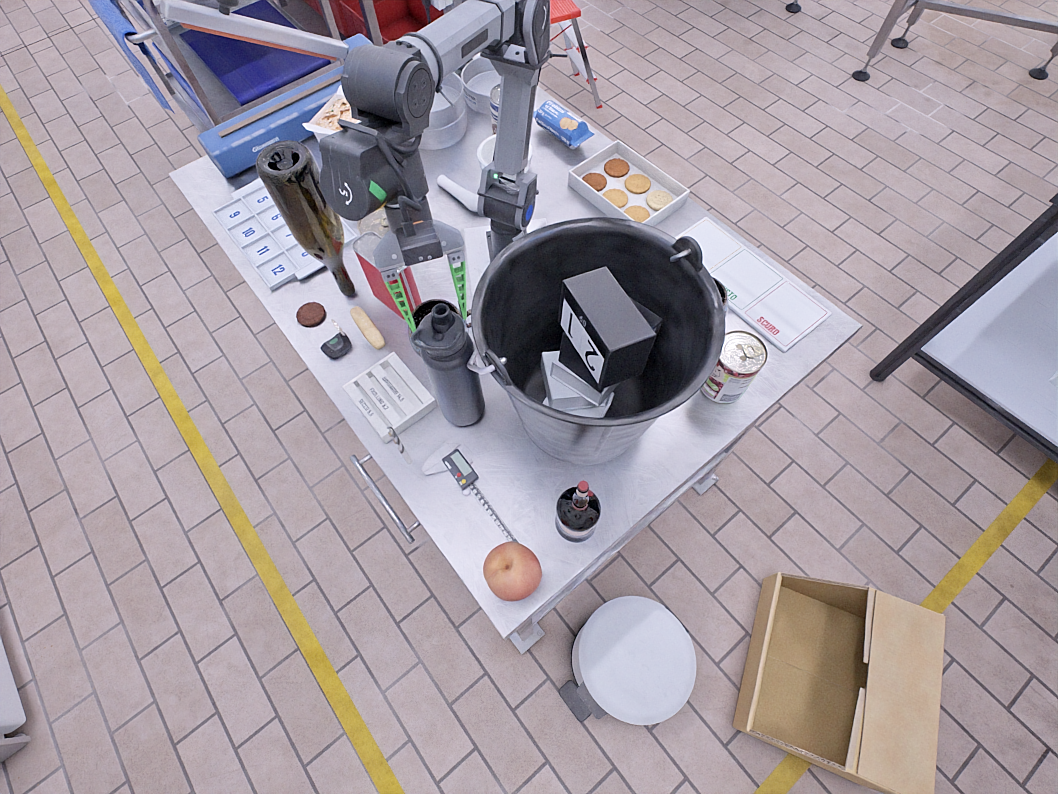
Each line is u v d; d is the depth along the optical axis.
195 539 1.686
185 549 1.673
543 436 0.761
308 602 1.589
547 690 1.463
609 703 1.122
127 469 1.801
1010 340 1.625
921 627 1.253
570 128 1.136
